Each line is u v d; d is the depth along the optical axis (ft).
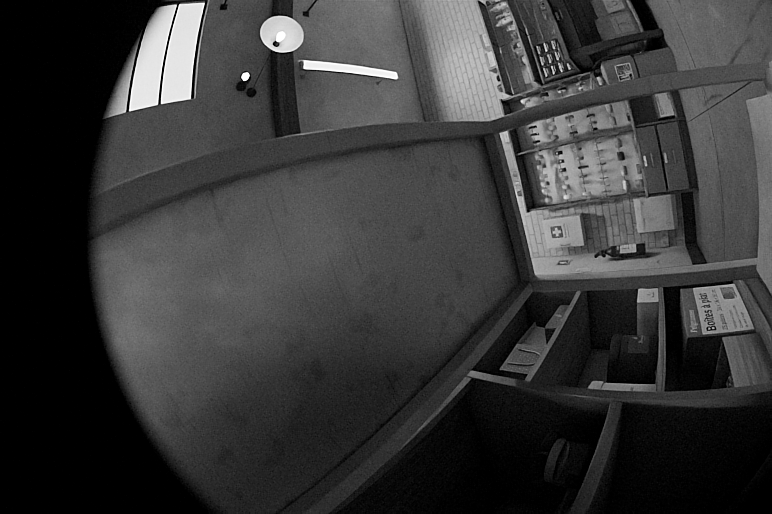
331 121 8.140
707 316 2.362
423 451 1.364
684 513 0.925
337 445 0.785
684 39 3.469
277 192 0.779
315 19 7.268
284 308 0.759
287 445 0.629
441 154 1.497
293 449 0.641
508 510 1.788
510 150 10.214
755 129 0.721
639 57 5.308
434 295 1.347
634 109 7.335
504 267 1.922
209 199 0.580
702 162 5.103
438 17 10.078
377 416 0.966
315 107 7.625
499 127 1.776
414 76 11.562
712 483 0.805
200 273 0.540
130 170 2.876
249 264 0.680
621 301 3.776
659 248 7.986
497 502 1.895
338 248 0.961
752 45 1.342
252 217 0.701
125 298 0.308
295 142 0.757
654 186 6.766
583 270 8.110
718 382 1.950
